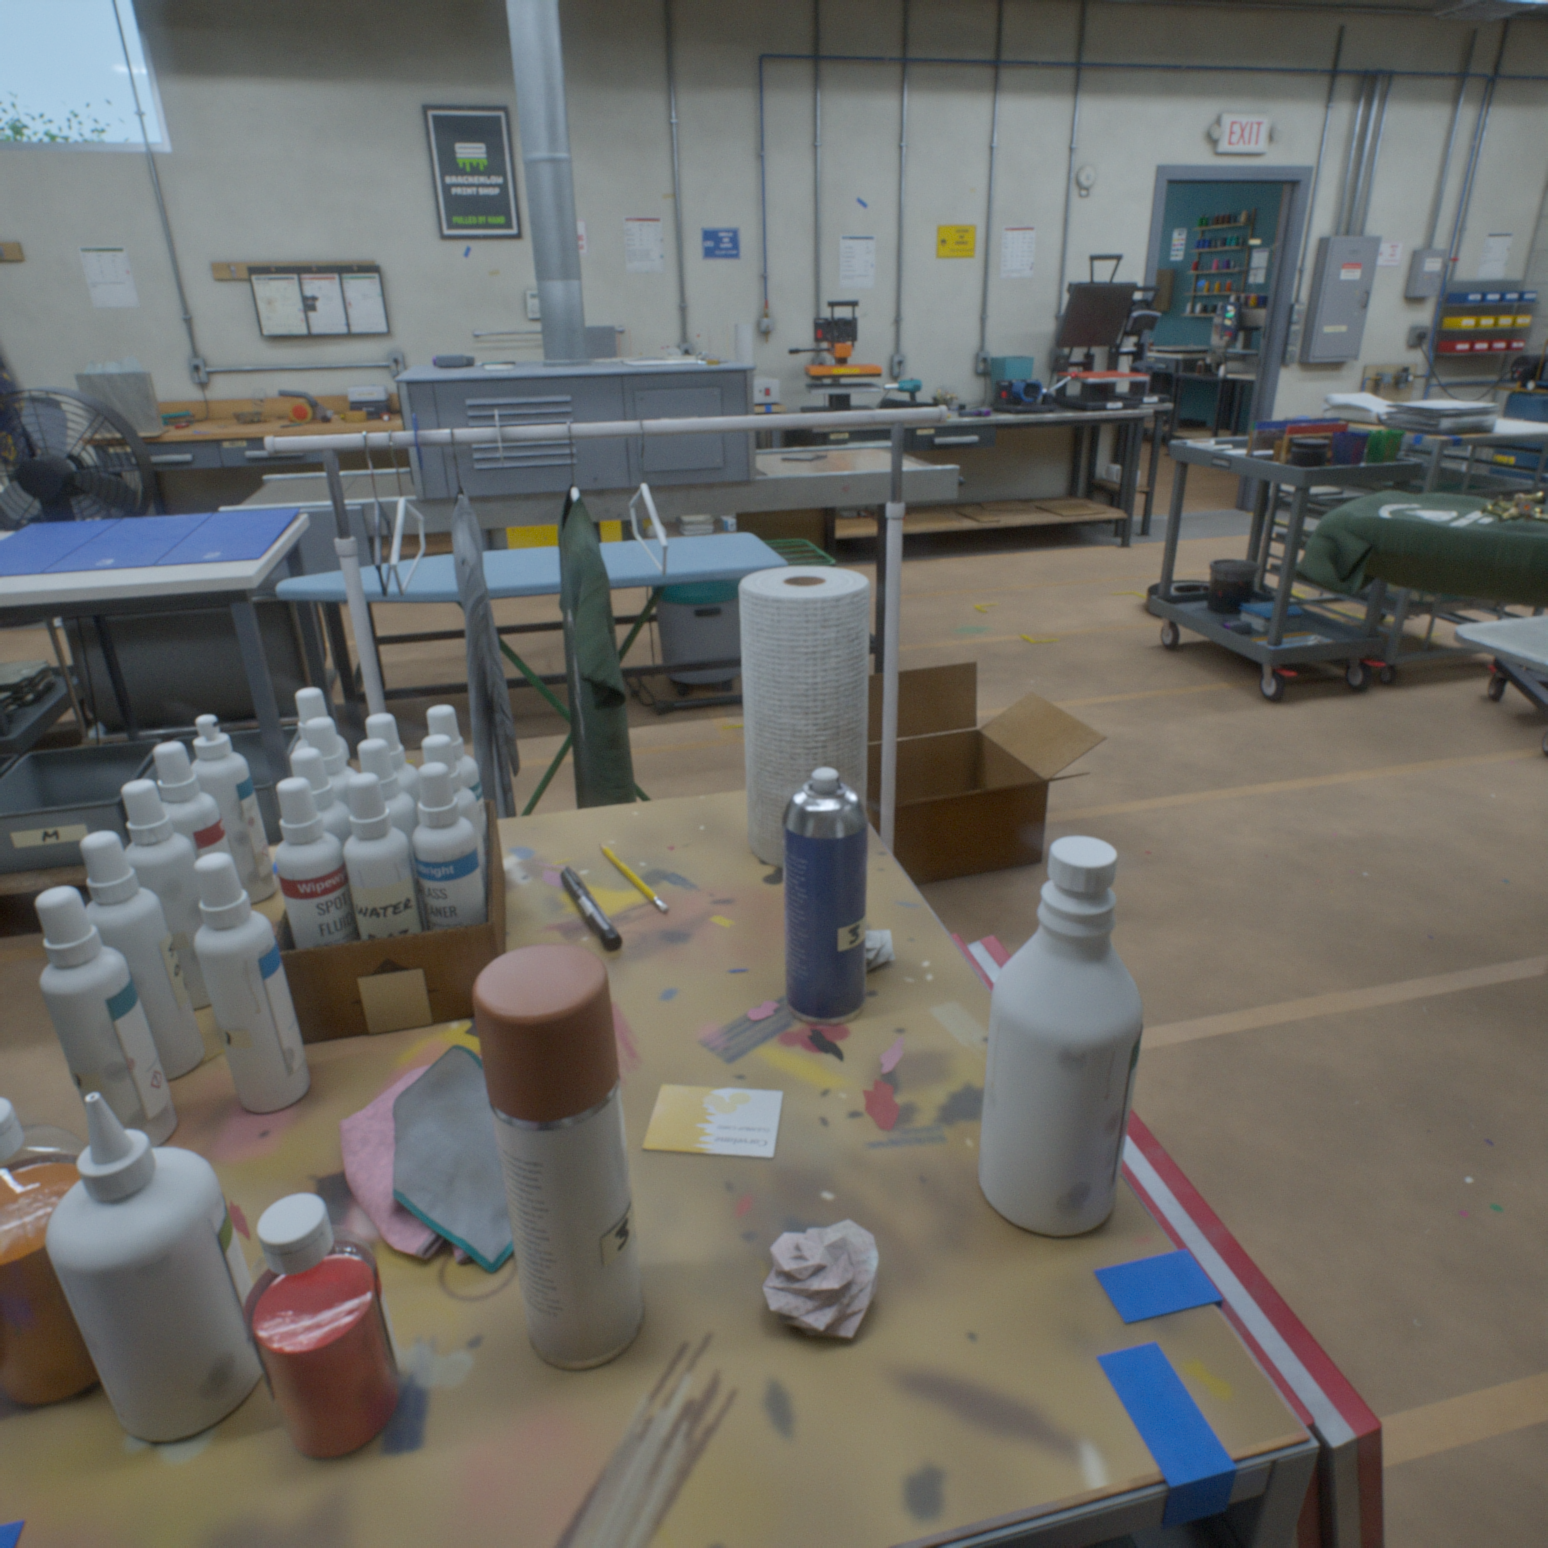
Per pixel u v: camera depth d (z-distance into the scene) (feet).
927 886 9.160
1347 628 13.613
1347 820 10.134
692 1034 2.710
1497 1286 5.387
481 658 5.449
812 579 3.330
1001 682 13.951
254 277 17.776
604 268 19.157
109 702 11.476
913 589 18.490
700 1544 1.597
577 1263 1.759
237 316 18.119
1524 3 17.646
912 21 18.749
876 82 18.998
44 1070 7.162
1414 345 23.600
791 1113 2.439
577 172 18.458
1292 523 12.227
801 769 3.319
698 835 3.721
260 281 17.818
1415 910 8.648
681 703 13.196
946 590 18.381
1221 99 20.521
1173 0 19.539
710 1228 2.141
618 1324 1.860
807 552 14.764
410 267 18.435
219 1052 2.679
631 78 18.093
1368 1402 4.840
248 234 17.692
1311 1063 6.966
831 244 19.900
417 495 10.879
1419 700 13.031
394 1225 2.111
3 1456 1.742
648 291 19.480
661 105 18.356
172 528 8.998
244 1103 2.471
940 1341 1.899
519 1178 1.693
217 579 7.511
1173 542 14.605
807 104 18.878
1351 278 22.229
